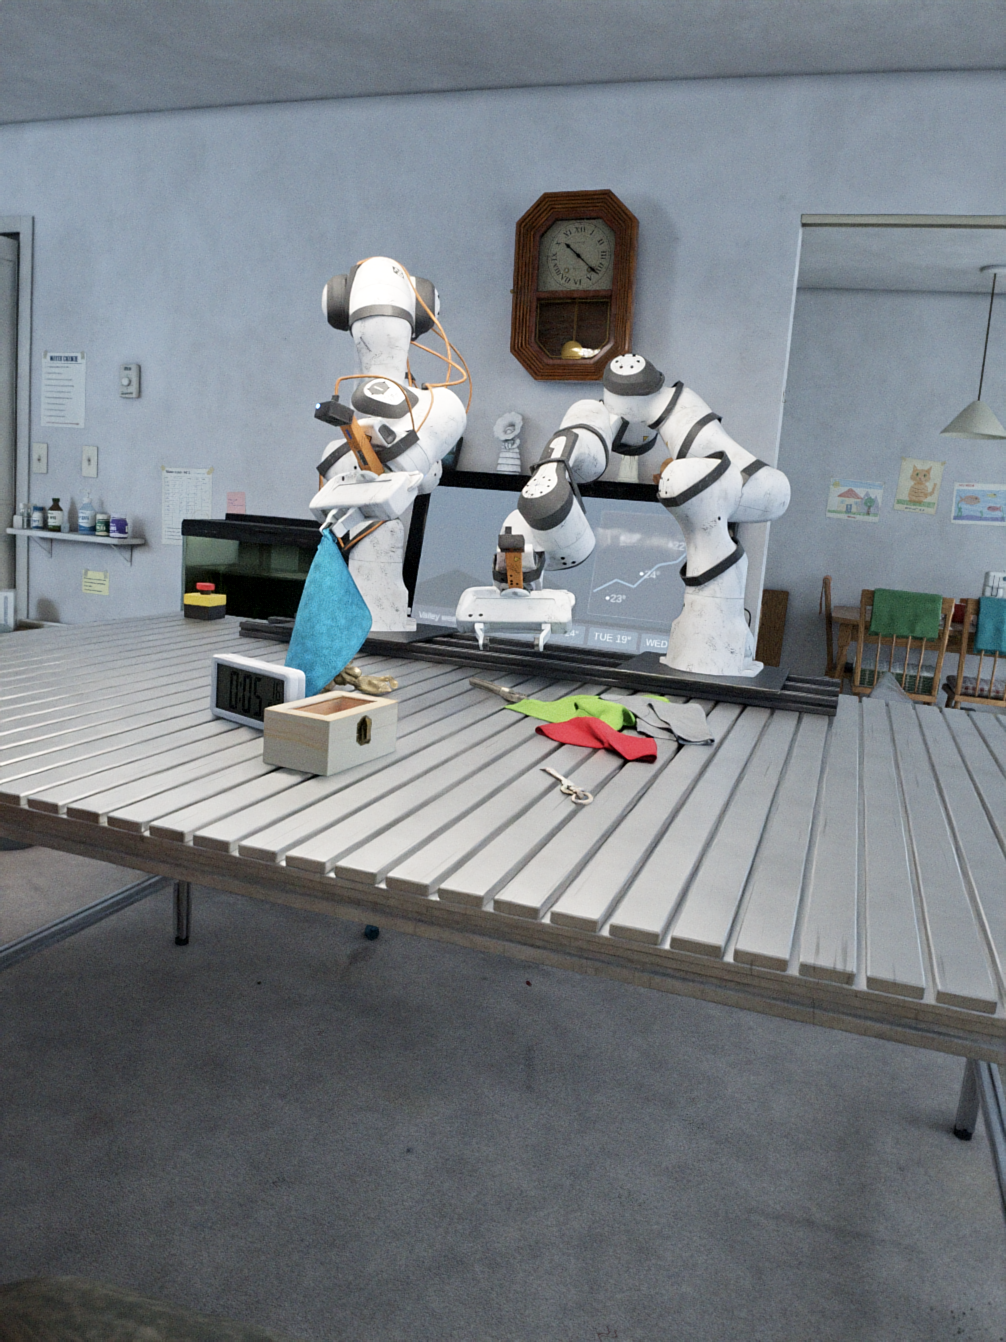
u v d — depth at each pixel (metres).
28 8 2.710
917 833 1.080
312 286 3.362
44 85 3.274
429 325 1.889
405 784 1.132
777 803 1.200
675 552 2.956
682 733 1.451
